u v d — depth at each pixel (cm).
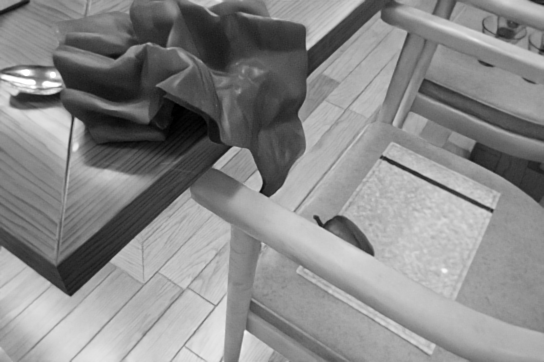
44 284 116.1
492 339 43.9
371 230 78.9
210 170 54.8
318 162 152.6
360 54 196.7
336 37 64.3
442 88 112.3
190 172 46.5
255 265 60.0
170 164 43.0
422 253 76.7
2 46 52.4
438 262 75.8
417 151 93.4
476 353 43.8
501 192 88.1
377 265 48.1
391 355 65.5
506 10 90.9
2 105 46.2
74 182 40.6
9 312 110.6
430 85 113.6
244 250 55.9
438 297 46.3
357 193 84.1
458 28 81.8
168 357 107.1
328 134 161.9
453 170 90.8
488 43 79.4
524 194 88.8
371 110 172.8
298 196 142.3
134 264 122.0
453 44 82.1
